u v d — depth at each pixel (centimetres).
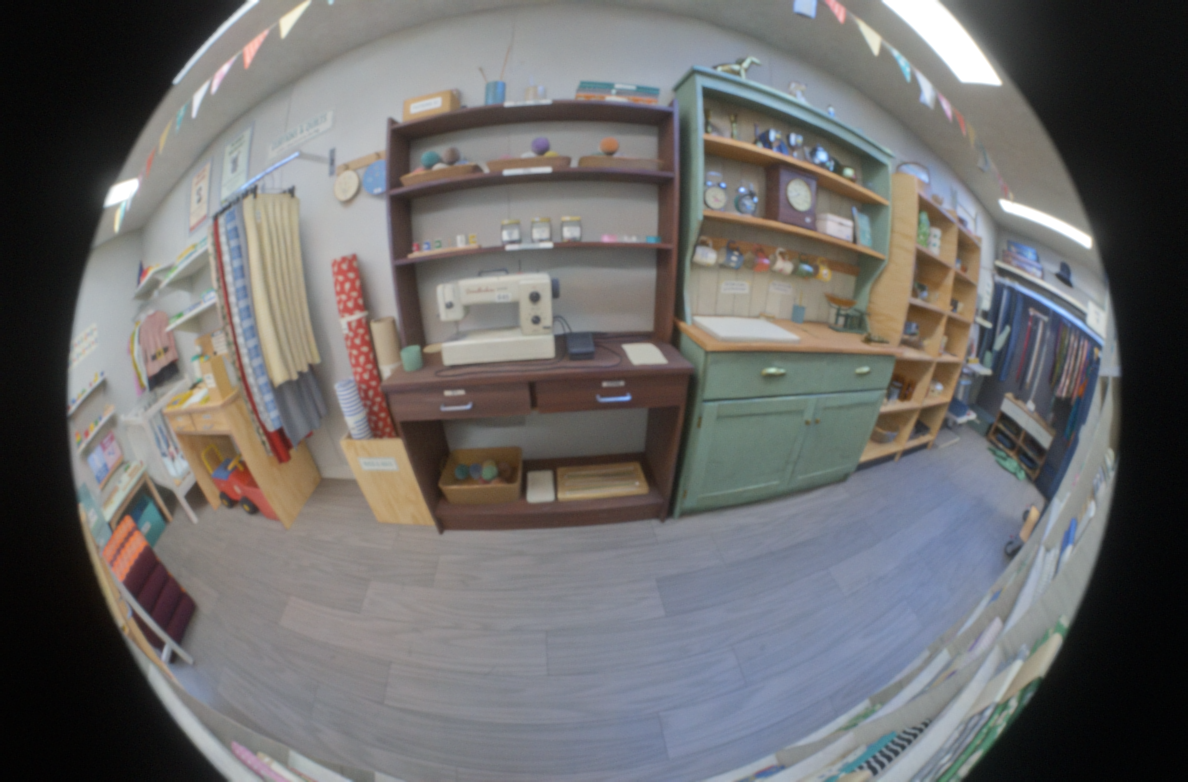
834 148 101.7
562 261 125.5
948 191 106.1
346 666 67.4
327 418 142.7
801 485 153.9
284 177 80.6
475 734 58.7
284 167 77.8
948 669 19.5
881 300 126.1
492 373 100.9
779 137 91.4
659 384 108.1
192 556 68.7
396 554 120.1
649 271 131.2
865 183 107.8
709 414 116.5
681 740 58.6
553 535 138.2
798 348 106.4
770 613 96.2
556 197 112.9
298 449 138.0
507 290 100.4
